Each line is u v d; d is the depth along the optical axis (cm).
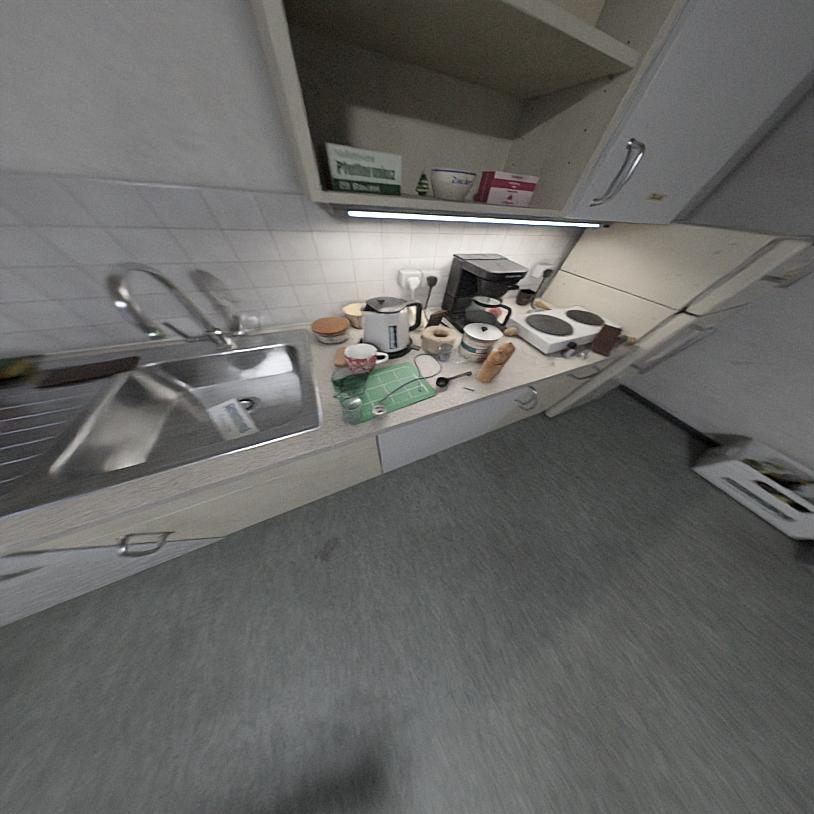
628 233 86.8
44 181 40.1
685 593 88.1
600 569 91.8
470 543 95.1
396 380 63.8
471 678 68.7
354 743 59.3
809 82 86.8
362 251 71.5
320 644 71.4
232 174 48.6
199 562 83.8
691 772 59.9
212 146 44.6
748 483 112.6
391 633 74.3
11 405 48.6
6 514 33.7
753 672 74.1
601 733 63.3
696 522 108.9
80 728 57.9
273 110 44.0
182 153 43.9
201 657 67.7
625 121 43.4
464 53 39.8
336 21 35.0
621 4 38.2
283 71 25.5
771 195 103.6
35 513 34.4
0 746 55.4
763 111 53.3
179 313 65.4
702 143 53.8
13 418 46.2
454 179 44.7
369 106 47.2
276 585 80.8
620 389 183.8
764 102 51.4
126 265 40.6
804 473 116.9
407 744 59.8
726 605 86.4
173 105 39.5
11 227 42.6
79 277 51.5
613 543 99.3
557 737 62.3
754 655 77.0
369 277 79.7
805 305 103.8
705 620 82.7
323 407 54.6
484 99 53.3
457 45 37.8
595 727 63.9
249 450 44.8
